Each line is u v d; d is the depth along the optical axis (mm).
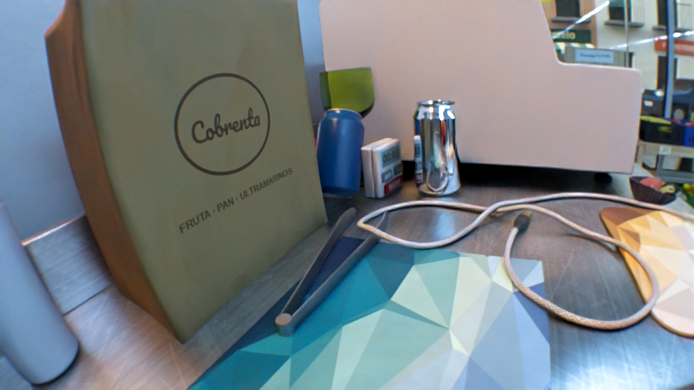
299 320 200
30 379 118
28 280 130
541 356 144
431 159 373
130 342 181
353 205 401
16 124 182
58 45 145
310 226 337
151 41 157
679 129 1167
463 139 446
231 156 234
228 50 216
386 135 503
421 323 191
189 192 200
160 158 176
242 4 220
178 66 180
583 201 326
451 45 400
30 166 201
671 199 253
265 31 250
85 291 225
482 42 378
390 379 151
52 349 135
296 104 298
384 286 235
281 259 291
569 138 368
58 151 229
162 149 177
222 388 149
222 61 213
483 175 459
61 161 234
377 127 505
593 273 202
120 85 140
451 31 391
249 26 232
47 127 214
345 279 249
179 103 186
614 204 304
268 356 174
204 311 207
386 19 426
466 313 193
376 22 434
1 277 108
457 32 388
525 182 411
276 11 256
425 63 428
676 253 185
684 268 165
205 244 215
